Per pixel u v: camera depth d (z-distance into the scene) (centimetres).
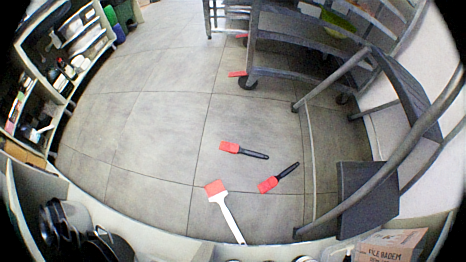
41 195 15.1
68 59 67.3
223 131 60.0
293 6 62.2
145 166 52.4
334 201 46.4
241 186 50.4
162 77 74.8
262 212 46.1
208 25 81.8
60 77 44.8
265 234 42.3
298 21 53.0
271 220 44.7
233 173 52.5
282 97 68.8
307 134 59.9
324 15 42.0
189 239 32.1
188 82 72.4
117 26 85.1
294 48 91.3
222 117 62.9
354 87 55.9
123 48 97.5
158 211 44.8
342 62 64.0
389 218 20.6
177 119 62.3
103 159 52.2
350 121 62.5
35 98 35.7
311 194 48.4
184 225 43.3
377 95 45.3
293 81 74.4
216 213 45.8
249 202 47.8
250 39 42.4
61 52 54.1
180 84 71.9
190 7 139.1
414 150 22.6
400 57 25.6
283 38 42.0
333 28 32.5
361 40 31.5
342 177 28.4
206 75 74.7
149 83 73.0
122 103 67.0
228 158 55.0
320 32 49.5
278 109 65.4
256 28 38.2
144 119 62.2
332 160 54.4
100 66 87.9
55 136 55.7
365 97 54.6
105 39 81.4
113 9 74.4
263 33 41.7
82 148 53.7
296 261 26.3
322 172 52.2
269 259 29.5
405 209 20.0
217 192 47.6
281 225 43.7
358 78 58.9
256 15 33.9
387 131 39.1
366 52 18.1
